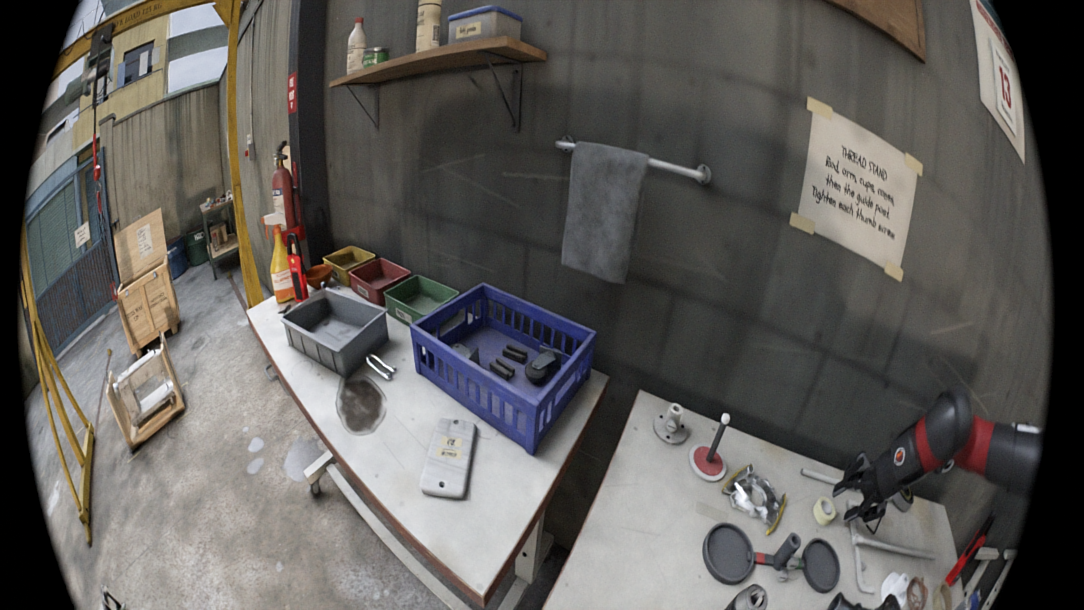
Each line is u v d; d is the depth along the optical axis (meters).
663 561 0.439
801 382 0.582
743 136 0.522
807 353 0.560
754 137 0.510
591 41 0.615
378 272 1.165
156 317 1.603
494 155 0.835
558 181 0.767
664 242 0.680
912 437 0.246
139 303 1.382
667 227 0.667
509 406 0.704
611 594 0.401
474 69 0.781
